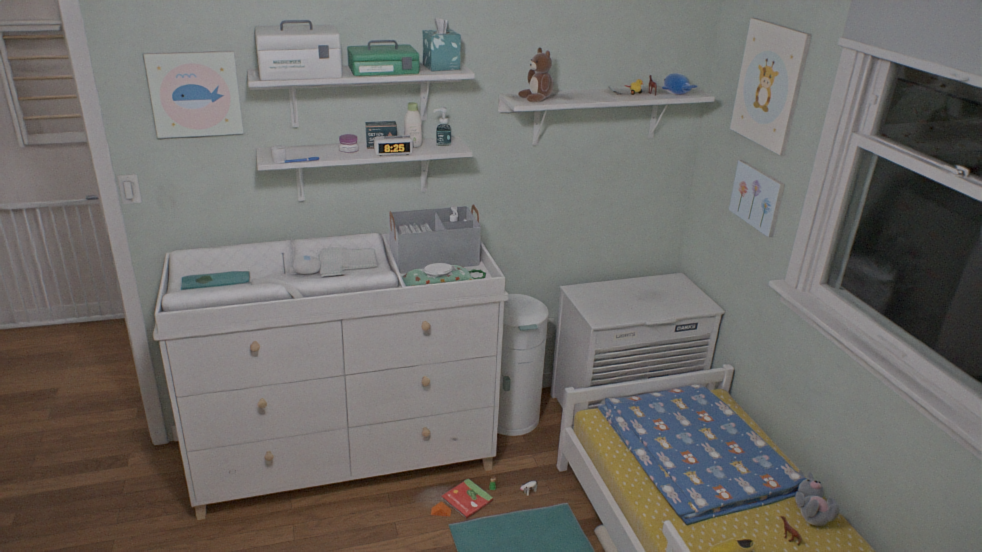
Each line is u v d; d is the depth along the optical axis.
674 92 3.081
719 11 3.127
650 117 3.268
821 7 2.575
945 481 2.275
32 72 3.648
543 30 2.966
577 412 3.114
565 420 3.136
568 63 3.056
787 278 2.873
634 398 3.122
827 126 2.589
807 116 2.695
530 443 3.425
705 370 3.251
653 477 2.716
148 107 2.711
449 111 3.016
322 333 2.713
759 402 3.142
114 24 2.562
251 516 2.994
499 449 3.384
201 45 2.664
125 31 2.580
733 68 3.086
